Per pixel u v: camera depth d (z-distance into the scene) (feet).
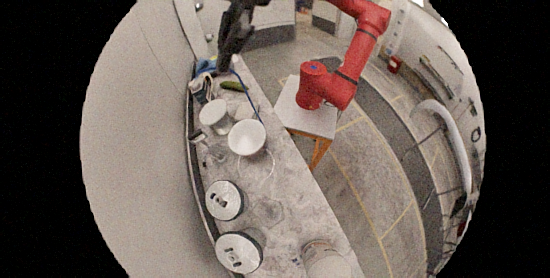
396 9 2.798
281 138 1.455
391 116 5.150
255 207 1.152
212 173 1.310
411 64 5.348
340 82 1.398
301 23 12.198
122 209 0.209
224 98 1.794
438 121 4.793
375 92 5.888
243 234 0.690
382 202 3.541
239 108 1.591
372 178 3.984
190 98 1.748
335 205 3.730
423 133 4.617
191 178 1.121
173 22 1.173
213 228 0.979
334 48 8.213
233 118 1.613
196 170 1.251
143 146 0.604
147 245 0.249
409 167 4.157
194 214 0.932
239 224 1.075
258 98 1.738
